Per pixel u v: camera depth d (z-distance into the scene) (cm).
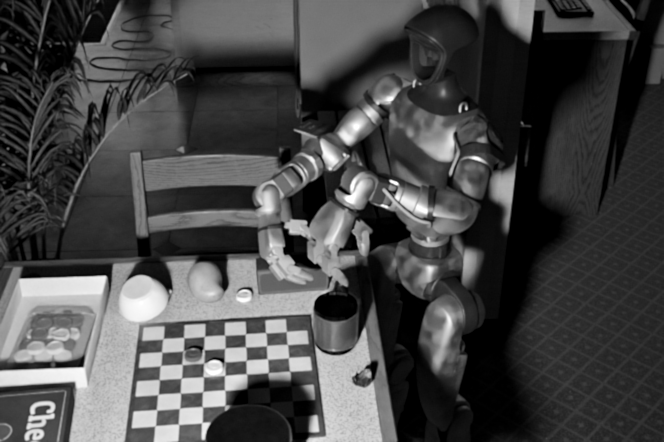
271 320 188.8
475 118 184.0
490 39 247.3
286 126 436.4
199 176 230.9
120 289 198.6
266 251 186.5
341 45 336.3
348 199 165.1
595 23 336.6
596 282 330.5
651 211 372.1
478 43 255.4
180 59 467.8
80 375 170.7
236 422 150.6
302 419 164.7
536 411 274.7
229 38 463.7
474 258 283.4
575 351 298.1
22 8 208.6
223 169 230.4
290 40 465.8
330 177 300.2
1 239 232.8
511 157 266.0
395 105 195.4
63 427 158.4
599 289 326.9
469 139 178.9
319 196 358.0
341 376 175.3
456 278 207.7
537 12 263.8
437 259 205.9
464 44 180.6
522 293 324.7
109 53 513.1
